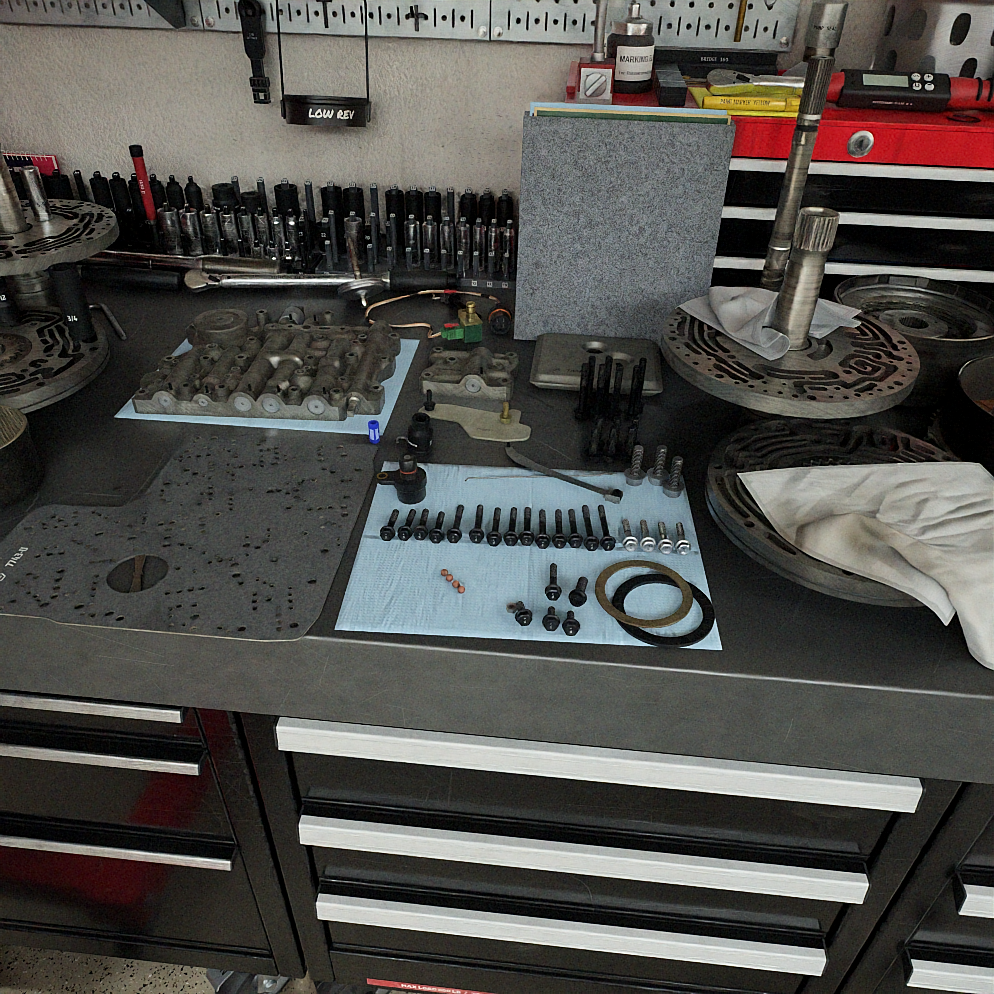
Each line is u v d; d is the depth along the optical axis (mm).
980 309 913
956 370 843
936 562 589
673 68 1016
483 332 1039
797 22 1083
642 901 876
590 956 962
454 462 800
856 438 764
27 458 733
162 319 1051
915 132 882
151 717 735
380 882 908
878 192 929
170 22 1096
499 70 1153
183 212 1195
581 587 644
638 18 955
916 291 963
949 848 753
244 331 962
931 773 631
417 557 684
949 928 846
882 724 603
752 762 700
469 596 647
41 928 1067
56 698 740
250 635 606
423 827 813
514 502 748
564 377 912
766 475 699
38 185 1012
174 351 978
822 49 1019
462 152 1224
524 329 1012
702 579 668
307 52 1164
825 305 782
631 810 778
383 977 1038
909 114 917
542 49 1132
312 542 693
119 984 1216
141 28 1167
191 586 647
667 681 599
